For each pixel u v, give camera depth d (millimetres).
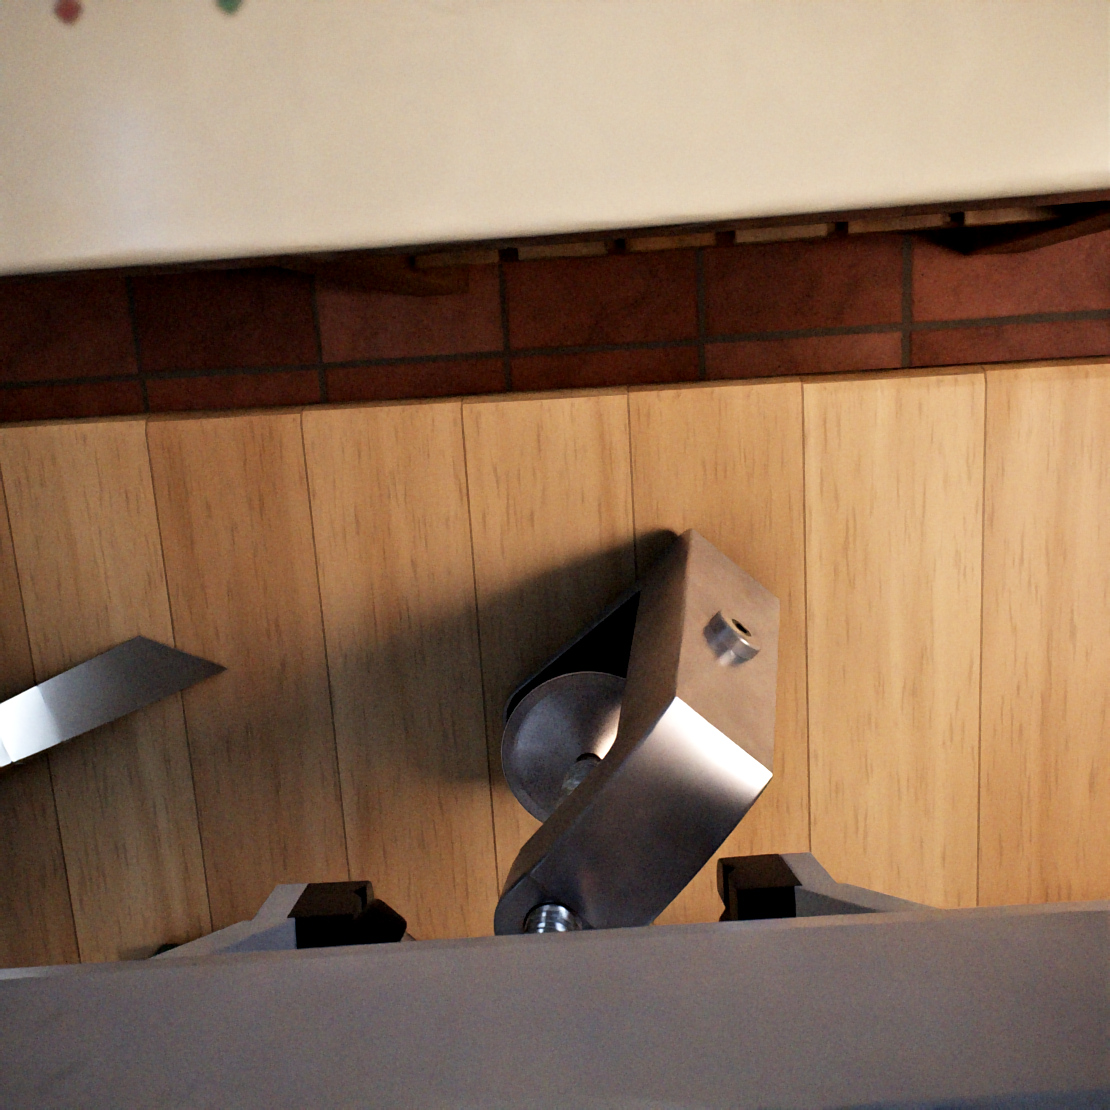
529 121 256
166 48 263
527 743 230
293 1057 88
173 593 271
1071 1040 84
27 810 289
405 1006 96
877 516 245
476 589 261
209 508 265
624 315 1060
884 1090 78
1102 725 249
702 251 1040
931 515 244
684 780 159
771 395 243
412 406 255
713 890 270
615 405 248
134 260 277
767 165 252
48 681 274
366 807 277
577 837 159
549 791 232
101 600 274
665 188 255
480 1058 86
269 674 272
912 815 259
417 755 272
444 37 254
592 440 250
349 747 274
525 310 1070
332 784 276
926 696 253
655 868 159
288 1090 83
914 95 245
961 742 254
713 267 1042
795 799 262
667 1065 83
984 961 98
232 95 263
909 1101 77
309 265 691
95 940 295
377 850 279
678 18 247
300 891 155
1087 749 251
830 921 110
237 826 282
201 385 1129
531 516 255
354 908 147
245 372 1121
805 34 245
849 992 94
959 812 258
